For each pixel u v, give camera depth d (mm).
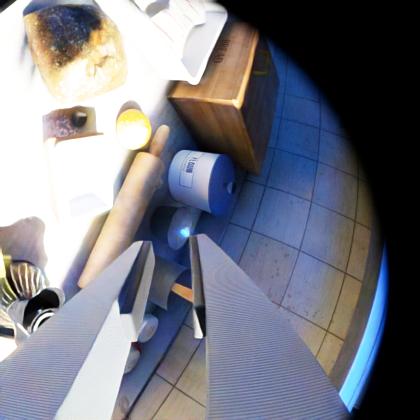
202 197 508
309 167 523
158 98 450
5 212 361
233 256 641
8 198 355
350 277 405
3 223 366
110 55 261
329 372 392
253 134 432
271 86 453
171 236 600
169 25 323
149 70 407
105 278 53
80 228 458
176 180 540
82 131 384
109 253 455
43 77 286
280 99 601
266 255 580
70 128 369
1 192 345
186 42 419
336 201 456
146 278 59
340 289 423
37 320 342
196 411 585
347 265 418
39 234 411
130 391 693
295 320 491
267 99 448
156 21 317
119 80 311
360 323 302
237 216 657
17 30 243
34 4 229
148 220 566
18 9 222
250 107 391
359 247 395
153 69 411
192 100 427
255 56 354
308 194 520
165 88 450
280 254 555
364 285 347
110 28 239
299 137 549
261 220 608
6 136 315
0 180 337
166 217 530
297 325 485
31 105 316
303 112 538
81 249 477
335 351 396
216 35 375
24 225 389
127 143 423
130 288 51
